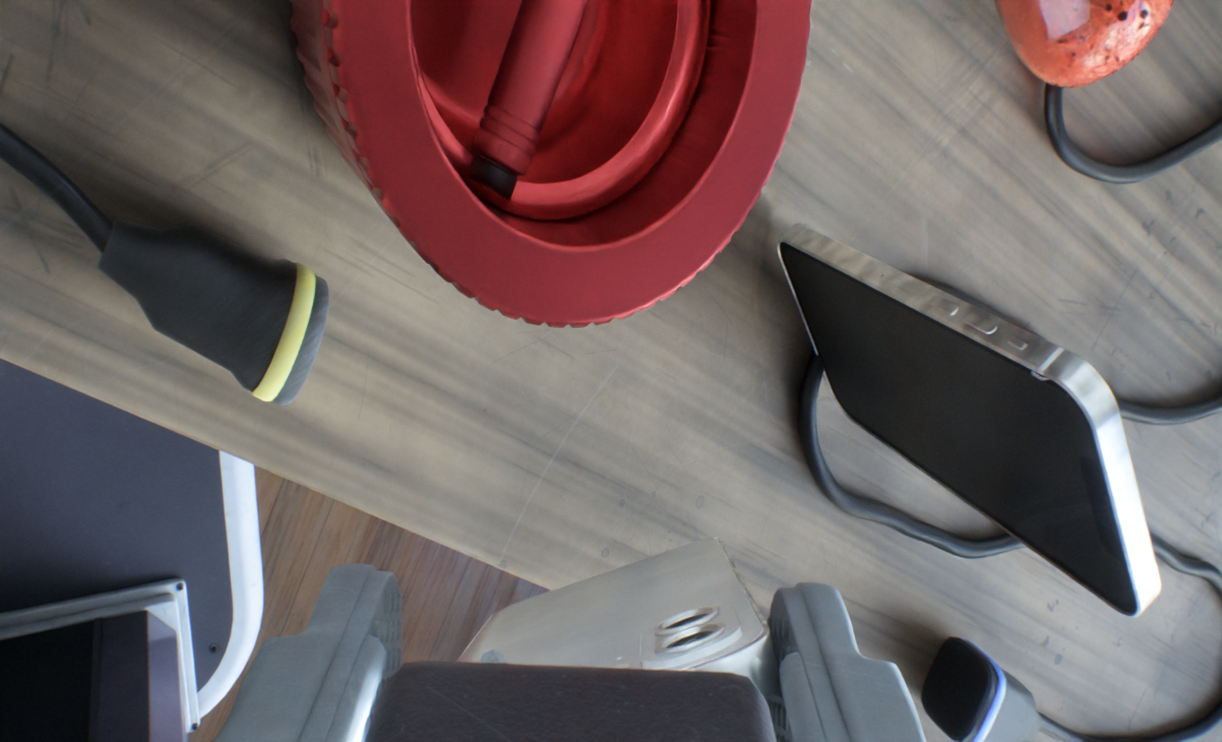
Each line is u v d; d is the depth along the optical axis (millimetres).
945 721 415
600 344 330
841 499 380
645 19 274
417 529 321
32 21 246
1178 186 419
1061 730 463
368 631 157
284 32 269
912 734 139
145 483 923
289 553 1257
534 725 78
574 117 292
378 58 205
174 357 278
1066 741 468
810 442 367
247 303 258
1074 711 477
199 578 964
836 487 377
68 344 267
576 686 82
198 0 260
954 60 358
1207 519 482
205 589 969
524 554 338
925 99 357
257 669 145
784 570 385
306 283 266
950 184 371
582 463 338
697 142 250
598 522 346
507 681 83
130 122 260
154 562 944
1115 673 483
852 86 344
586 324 238
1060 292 407
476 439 321
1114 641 477
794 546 384
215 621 981
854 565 398
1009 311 398
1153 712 503
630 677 84
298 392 269
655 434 347
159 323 254
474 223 221
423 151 213
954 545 410
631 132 263
